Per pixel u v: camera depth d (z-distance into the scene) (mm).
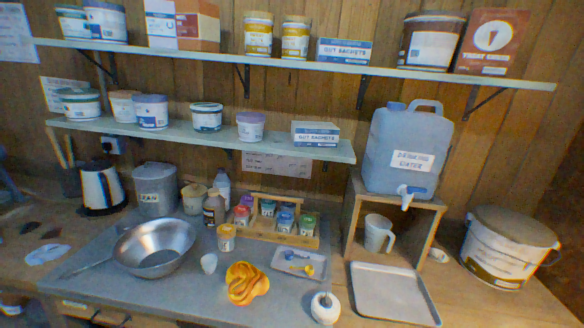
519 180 1036
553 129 948
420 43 742
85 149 1284
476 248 921
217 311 731
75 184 1199
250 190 1221
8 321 1264
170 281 813
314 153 865
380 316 737
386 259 992
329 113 1043
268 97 1055
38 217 1055
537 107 929
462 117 971
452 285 897
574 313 875
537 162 1000
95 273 818
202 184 1237
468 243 964
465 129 992
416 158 803
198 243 987
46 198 1186
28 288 783
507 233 826
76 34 898
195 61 1041
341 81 990
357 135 1061
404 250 1051
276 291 811
